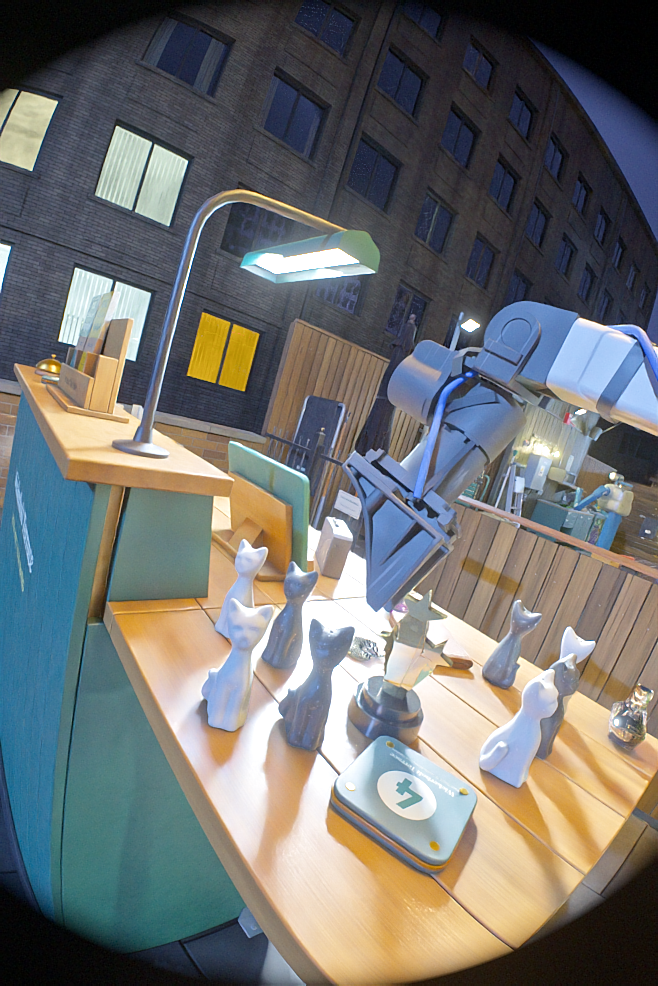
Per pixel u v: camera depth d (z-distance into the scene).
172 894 0.750
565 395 0.327
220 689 0.358
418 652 0.410
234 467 0.824
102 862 0.620
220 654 0.469
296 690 0.384
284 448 4.238
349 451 4.767
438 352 0.397
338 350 4.253
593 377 0.300
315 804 0.311
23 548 0.888
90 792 0.568
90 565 0.479
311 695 0.360
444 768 0.384
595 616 1.836
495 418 0.354
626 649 1.720
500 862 0.290
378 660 0.550
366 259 0.601
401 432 5.154
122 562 0.499
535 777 0.397
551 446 7.324
